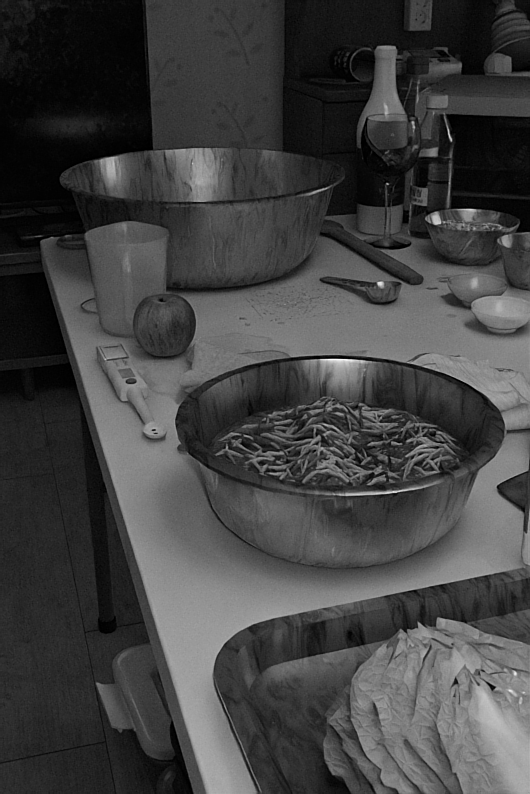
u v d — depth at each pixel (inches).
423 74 61.83
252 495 27.02
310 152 111.85
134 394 38.60
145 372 42.10
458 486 27.46
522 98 87.17
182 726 23.33
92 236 53.21
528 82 97.85
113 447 35.66
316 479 28.22
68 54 104.58
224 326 47.26
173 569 28.50
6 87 104.20
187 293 51.97
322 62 118.53
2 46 102.54
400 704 20.31
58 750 62.01
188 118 117.45
